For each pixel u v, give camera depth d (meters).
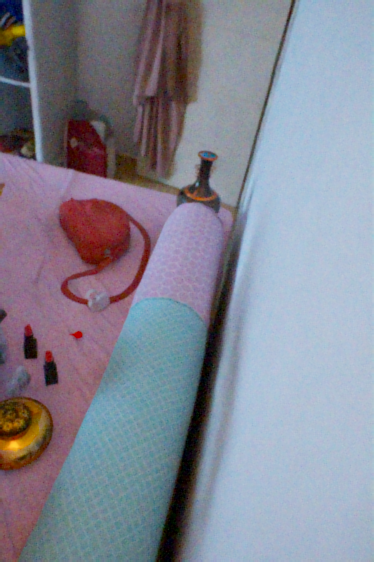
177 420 0.584
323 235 0.205
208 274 0.851
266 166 0.795
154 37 1.991
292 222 0.311
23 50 1.913
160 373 0.613
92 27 2.249
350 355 0.130
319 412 0.144
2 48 1.950
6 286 0.891
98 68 2.377
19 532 0.544
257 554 0.175
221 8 1.910
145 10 1.969
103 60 2.344
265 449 0.210
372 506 0.094
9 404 0.605
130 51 2.286
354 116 0.204
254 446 0.238
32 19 1.832
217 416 0.495
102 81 2.419
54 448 0.636
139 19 2.179
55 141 2.346
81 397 0.709
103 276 0.970
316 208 0.238
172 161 2.461
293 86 0.636
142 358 0.628
